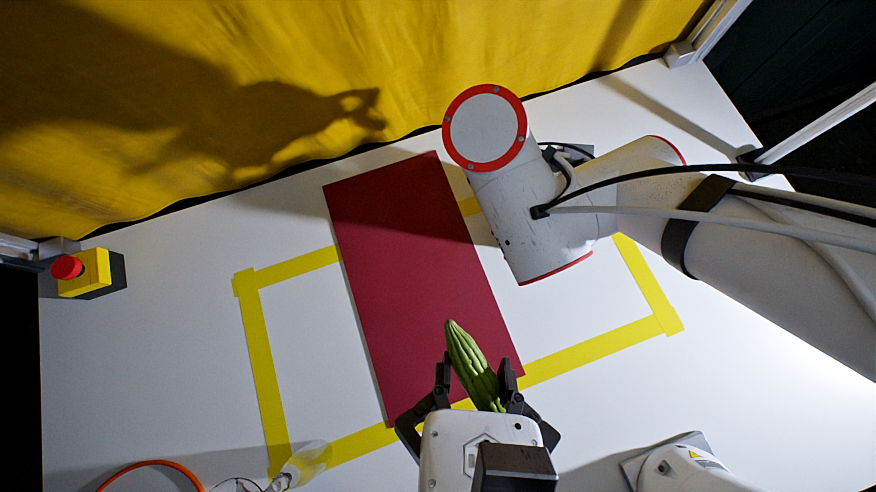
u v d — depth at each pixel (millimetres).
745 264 237
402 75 616
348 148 743
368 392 617
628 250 686
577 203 332
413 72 622
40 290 674
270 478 581
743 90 1358
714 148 748
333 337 644
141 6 399
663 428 597
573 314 652
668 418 602
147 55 442
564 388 616
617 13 664
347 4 468
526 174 331
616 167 344
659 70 806
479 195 357
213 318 656
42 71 423
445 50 588
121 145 552
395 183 729
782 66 1282
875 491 1249
